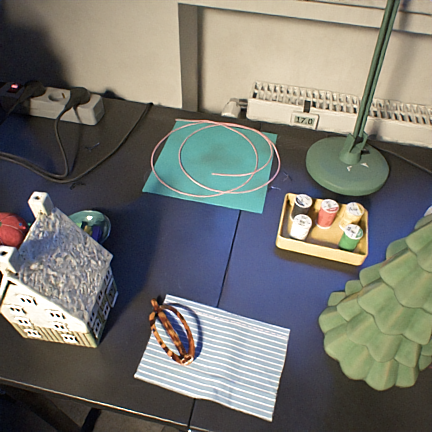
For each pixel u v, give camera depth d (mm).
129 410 431
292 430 423
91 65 834
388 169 685
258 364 468
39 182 662
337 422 430
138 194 651
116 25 752
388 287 387
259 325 501
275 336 492
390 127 813
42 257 383
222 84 953
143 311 510
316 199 620
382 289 393
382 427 428
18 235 547
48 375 452
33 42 822
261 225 615
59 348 474
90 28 769
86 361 465
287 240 565
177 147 732
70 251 416
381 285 392
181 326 497
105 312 489
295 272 559
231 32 850
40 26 789
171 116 803
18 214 613
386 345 411
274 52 863
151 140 748
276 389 449
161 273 550
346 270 564
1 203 627
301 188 674
